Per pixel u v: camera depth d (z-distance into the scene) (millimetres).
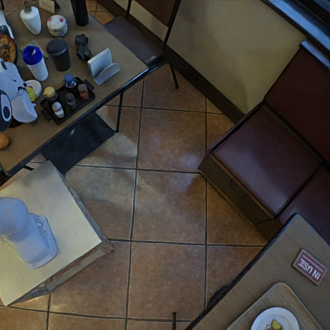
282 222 1362
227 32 1492
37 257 1017
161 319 1576
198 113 2009
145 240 1714
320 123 1295
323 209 1393
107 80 1211
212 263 1695
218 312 950
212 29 1563
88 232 1112
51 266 1060
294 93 1304
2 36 1132
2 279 1028
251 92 1675
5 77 739
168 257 1690
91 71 1169
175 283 1645
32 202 1132
